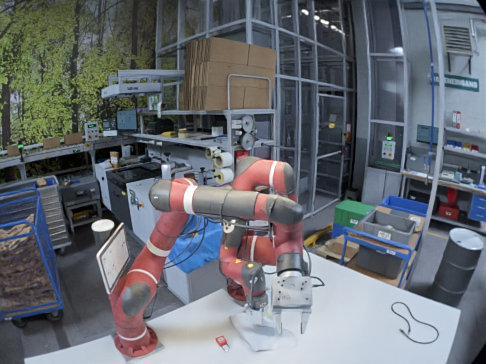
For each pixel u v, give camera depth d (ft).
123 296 2.890
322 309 4.052
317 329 3.602
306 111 20.823
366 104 15.334
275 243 2.517
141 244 11.450
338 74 18.082
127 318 2.873
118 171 11.587
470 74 9.379
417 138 12.613
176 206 2.652
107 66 14.660
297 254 2.419
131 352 3.034
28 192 8.573
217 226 8.213
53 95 12.750
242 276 3.126
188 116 19.623
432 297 6.581
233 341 3.498
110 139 14.247
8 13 9.015
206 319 3.983
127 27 14.781
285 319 3.915
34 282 5.639
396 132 14.163
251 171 3.439
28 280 5.643
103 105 15.134
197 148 12.174
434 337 2.743
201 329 3.751
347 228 5.687
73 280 8.536
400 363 2.522
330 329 3.556
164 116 18.285
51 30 11.446
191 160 11.468
